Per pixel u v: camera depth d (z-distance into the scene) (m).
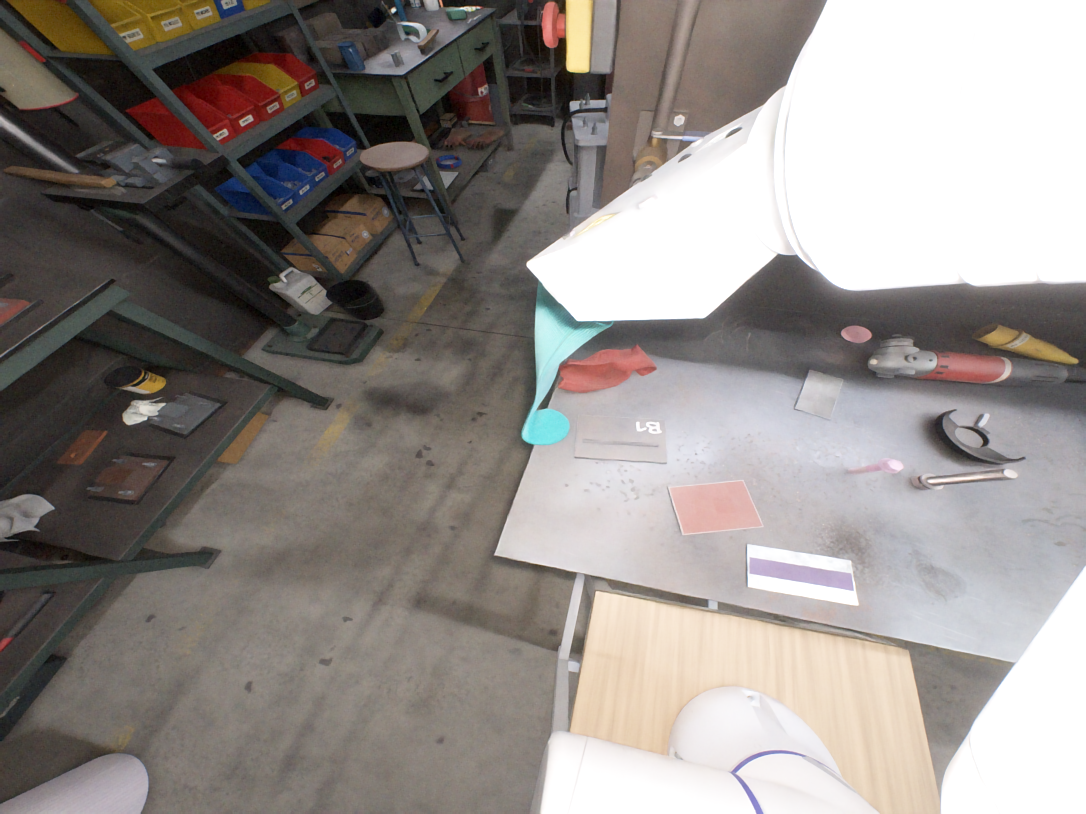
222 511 1.378
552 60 2.622
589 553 0.495
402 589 1.225
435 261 2.162
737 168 0.097
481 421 1.569
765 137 0.090
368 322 1.836
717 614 0.520
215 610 1.201
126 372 1.276
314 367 1.746
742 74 0.388
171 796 0.969
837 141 0.066
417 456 1.486
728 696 0.451
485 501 1.381
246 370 1.226
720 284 0.109
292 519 1.357
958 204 0.061
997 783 0.058
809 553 0.490
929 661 1.094
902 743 0.444
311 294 1.848
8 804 0.827
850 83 0.062
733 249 0.107
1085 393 0.617
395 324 1.890
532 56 2.773
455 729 1.031
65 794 0.868
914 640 0.436
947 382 0.634
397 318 1.913
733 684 0.477
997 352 0.668
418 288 2.036
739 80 0.393
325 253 1.778
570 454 0.574
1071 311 0.613
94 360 1.285
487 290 2.017
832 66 0.063
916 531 0.503
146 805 0.960
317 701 1.070
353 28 1.895
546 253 0.139
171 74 1.279
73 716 1.061
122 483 1.127
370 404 1.626
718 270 0.106
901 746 0.442
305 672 1.108
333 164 1.671
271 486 1.428
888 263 0.081
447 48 1.796
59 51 1.018
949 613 0.450
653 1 0.347
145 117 1.171
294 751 1.012
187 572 1.265
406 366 1.739
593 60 0.390
